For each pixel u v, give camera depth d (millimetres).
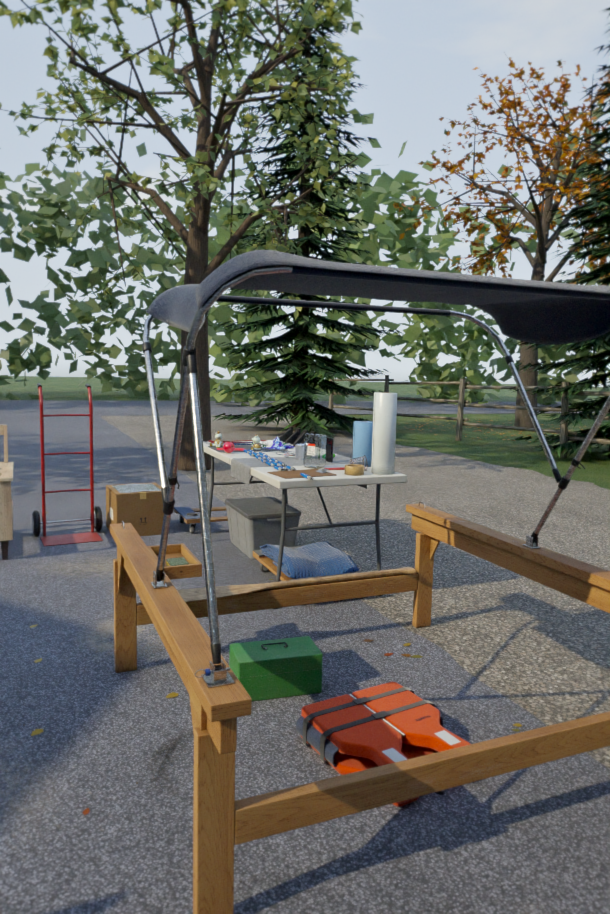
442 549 5024
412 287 2080
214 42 8021
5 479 4383
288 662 2695
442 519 3229
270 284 2073
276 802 1614
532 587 4186
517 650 3232
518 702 2723
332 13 6961
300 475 3622
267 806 1606
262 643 2823
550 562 2574
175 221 8384
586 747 2009
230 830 1574
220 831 1565
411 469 9020
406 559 4737
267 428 14464
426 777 1784
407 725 2303
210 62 7999
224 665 1500
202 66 7848
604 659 3154
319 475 3637
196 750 1526
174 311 2186
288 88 7092
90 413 5101
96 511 5233
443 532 3270
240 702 1422
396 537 5350
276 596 3140
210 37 8030
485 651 3212
